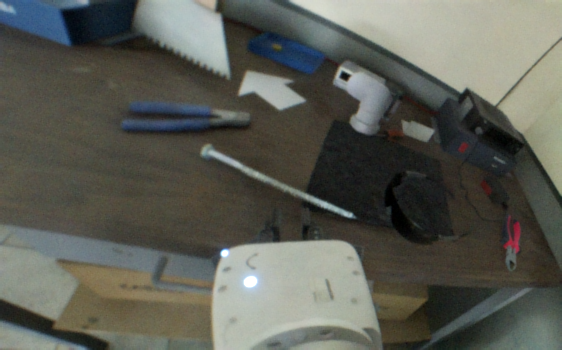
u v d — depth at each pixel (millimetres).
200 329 311
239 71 209
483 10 472
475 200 539
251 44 227
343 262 136
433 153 528
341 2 326
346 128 352
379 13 388
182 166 117
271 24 278
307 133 283
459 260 388
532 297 708
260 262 96
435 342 895
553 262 631
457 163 583
